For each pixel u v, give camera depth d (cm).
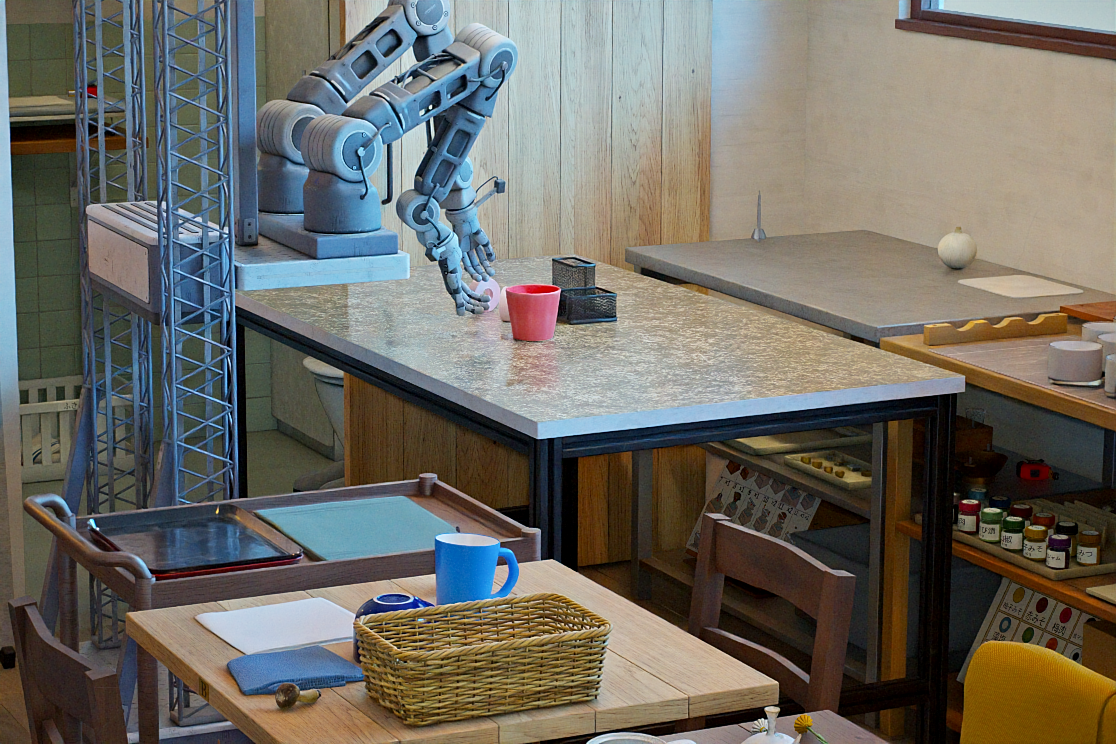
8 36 779.3
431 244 547.7
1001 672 348.9
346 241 520.0
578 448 487.9
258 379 830.0
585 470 682.1
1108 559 530.7
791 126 695.7
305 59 784.4
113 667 550.1
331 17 771.4
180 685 514.5
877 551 566.1
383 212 646.9
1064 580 518.4
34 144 750.0
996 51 622.9
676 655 378.8
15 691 594.3
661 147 675.5
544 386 510.7
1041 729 343.5
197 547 430.2
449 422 663.9
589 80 663.7
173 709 519.6
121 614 649.5
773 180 696.2
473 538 397.3
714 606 418.7
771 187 696.3
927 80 648.0
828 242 656.3
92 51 790.4
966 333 549.9
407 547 431.9
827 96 687.2
